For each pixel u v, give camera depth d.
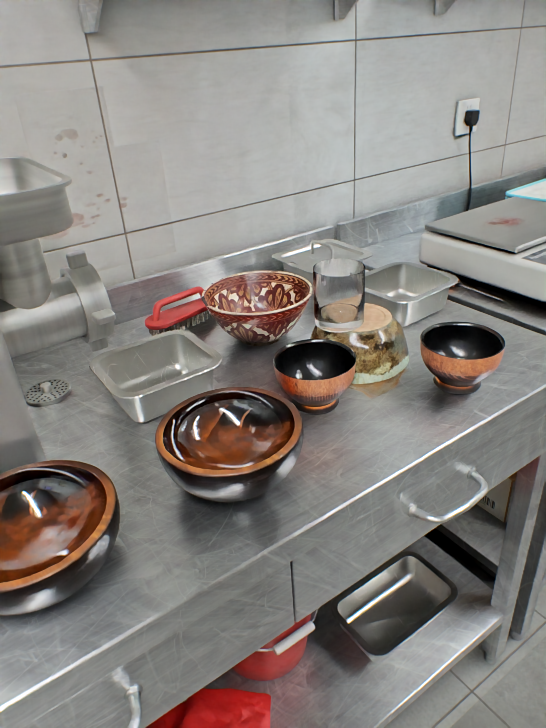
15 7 0.853
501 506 1.436
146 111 1.023
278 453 0.622
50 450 0.777
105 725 0.585
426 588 1.284
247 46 1.086
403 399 0.831
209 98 1.082
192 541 0.617
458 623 1.212
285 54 1.139
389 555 0.801
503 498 1.421
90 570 0.530
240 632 0.661
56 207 0.569
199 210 1.161
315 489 0.676
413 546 1.403
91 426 0.821
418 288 1.132
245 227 1.241
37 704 0.491
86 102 0.960
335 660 1.158
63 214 0.578
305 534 0.627
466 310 1.081
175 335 0.927
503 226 1.188
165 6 0.974
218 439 0.729
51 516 0.623
